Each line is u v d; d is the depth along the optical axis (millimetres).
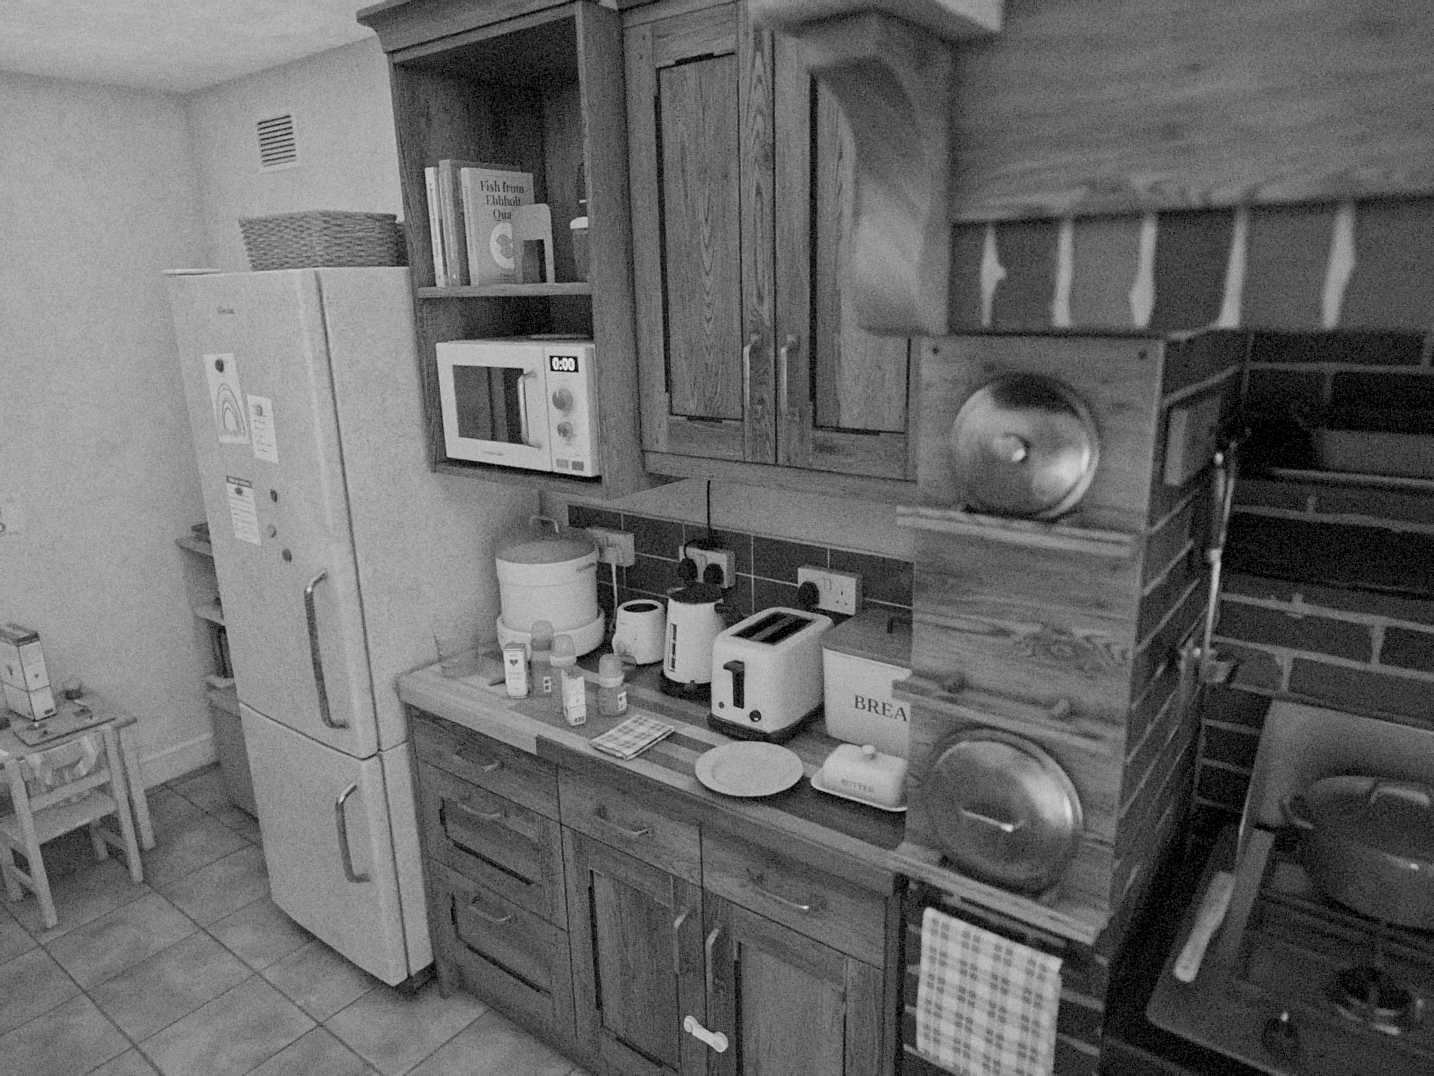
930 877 1316
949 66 929
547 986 2169
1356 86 750
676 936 1777
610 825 1823
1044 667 1208
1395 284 775
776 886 1640
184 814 3383
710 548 2263
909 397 1543
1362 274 788
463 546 2382
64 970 2617
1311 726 1468
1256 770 1421
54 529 3215
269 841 2663
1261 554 1274
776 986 1709
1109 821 1201
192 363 2295
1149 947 1277
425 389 2163
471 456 2141
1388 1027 1124
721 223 1700
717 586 2319
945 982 1363
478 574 2433
